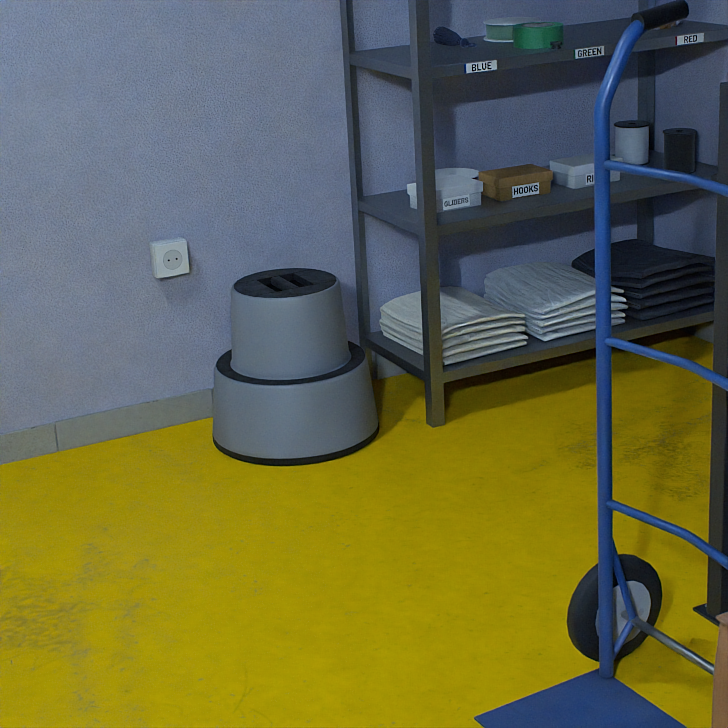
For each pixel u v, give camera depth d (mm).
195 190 3735
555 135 4178
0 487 3558
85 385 3745
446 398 3958
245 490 3465
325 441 3584
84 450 3750
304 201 3881
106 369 3759
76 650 2812
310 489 3451
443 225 3621
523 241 4227
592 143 4242
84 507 3424
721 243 2554
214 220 3781
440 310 3913
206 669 2722
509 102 4080
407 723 2522
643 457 3522
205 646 2801
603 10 4136
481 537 3170
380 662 2713
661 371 4064
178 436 3805
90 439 3779
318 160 3867
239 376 3613
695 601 2862
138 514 3372
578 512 3260
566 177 3914
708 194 4160
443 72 3505
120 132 3606
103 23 3515
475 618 2846
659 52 4231
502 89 4059
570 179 3900
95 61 3531
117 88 3573
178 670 2724
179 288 3788
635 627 2655
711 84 4057
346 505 3358
